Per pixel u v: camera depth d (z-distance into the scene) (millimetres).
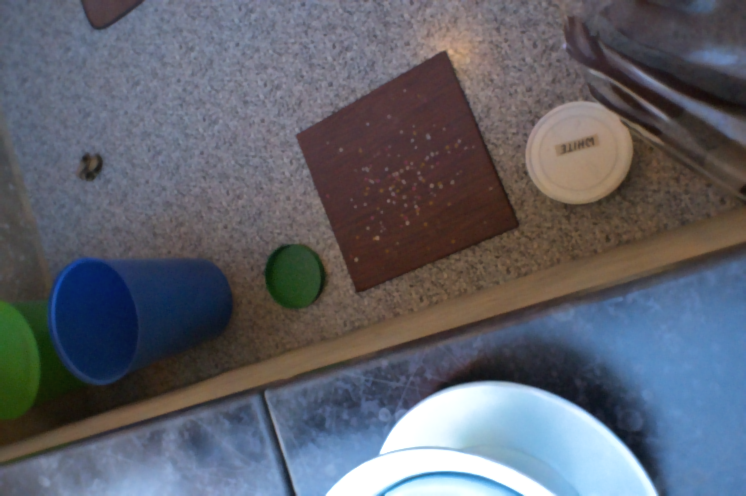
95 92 1560
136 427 317
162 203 1488
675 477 208
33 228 1677
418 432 233
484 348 234
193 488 301
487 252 1154
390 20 1207
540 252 1112
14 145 1705
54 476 345
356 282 1262
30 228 1669
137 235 1530
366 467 175
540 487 155
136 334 1392
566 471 213
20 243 1629
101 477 328
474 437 227
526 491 160
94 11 1537
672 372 207
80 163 1557
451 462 168
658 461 210
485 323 237
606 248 1064
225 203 1407
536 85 1096
